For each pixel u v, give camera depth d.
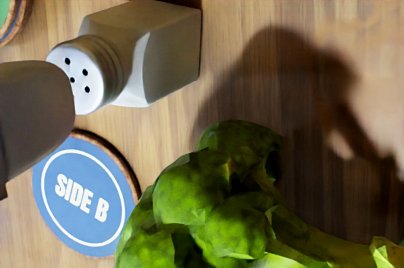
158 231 0.415
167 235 0.412
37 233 0.637
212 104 0.520
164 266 0.406
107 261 0.609
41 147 0.179
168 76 0.485
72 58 0.438
